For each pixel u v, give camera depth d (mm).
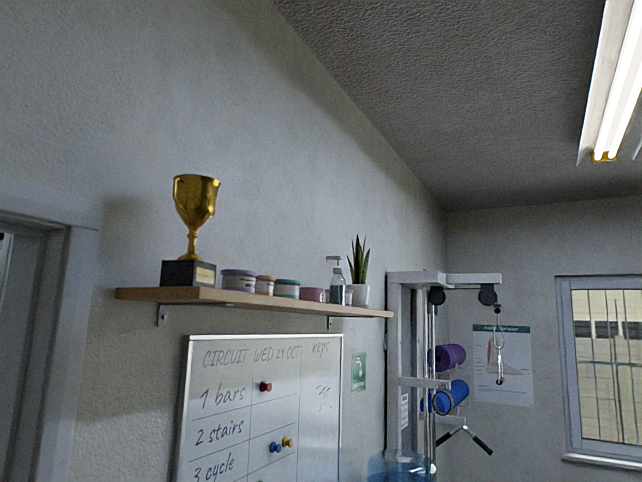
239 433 1087
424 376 2112
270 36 1349
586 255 3207
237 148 1167
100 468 763
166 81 953
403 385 2046
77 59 768
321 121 1641
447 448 3269
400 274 2151
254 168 1232
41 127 705
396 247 2403
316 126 1600
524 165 2639
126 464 810
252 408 1140
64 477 692
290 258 1381
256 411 1155
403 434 2180
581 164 2590
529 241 3402
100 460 764
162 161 930
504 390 3292
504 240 3488
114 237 814
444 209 3668
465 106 1956
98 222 772
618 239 3133
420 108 1994
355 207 1897
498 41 1511
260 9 1307
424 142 2359
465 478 3305
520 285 3374
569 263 3248
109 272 801
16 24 680
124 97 852
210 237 1052
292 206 1411
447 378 3412
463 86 1796
